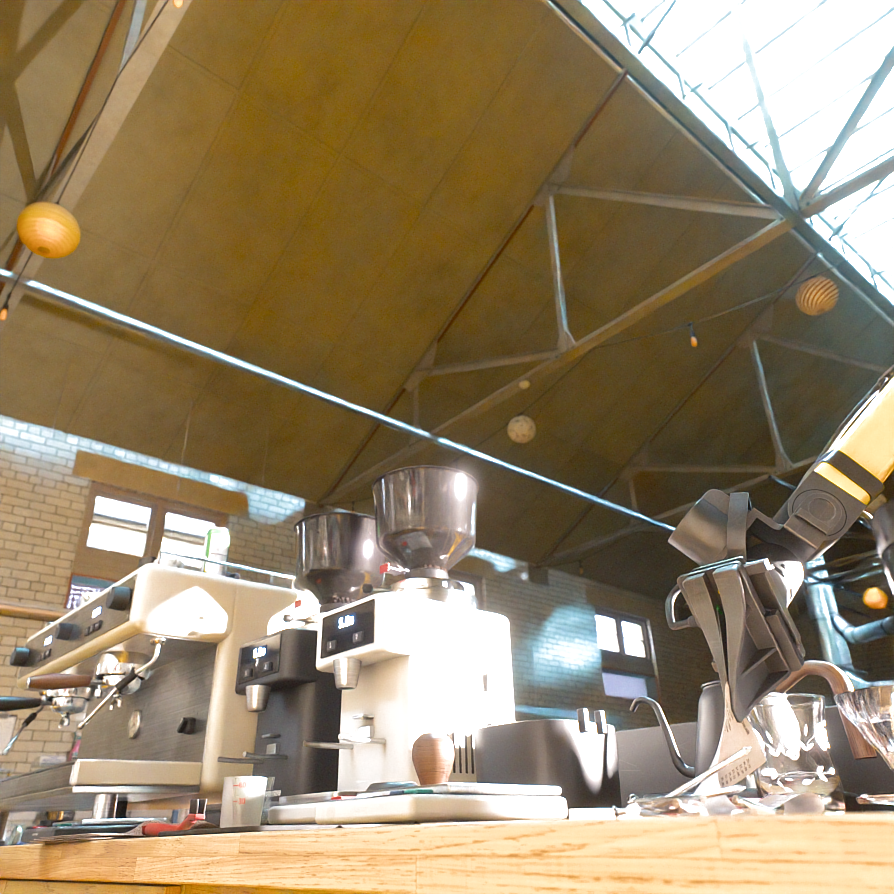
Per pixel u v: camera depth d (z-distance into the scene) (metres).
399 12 6.685
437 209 7.933
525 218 8.298
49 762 6.735
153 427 8.357
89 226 6.878
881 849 0.303
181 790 1.352
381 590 1.261
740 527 0.732
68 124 6.302
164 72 6.354
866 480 0.742
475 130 7.553
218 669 1.463
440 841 0.480
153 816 7.244
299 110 6.884
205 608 1.474
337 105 6.970
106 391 7.907
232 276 7.612
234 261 7.525
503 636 1.244
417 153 7.497
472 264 8.484
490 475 10.688
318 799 0.994
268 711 1.350
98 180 6.676
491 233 8.328
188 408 8.360
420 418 9.602
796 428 12.533
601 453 11.234
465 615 1.203
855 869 0.307
